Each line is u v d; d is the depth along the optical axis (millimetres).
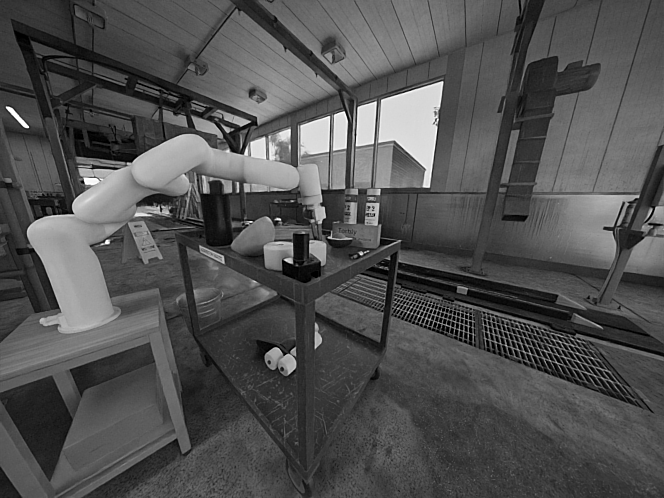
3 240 932
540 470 618
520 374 1006
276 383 736
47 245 426
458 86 3153
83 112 5520
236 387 684
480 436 723
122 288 1867
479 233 2534
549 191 2722
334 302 1757
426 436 726
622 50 2119
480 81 2975
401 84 3696
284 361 739
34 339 445
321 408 647
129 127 6799
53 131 3142
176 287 1940
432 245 3835
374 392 908
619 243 1714
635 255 2323
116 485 560
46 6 2420
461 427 756
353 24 2708
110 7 2461
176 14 2580
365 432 739
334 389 719
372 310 1637
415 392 909
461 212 3469
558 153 2599
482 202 3249
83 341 450
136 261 2699
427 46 3039
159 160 439
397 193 4136
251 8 1726
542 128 1897
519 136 2036
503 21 2529
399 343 1245
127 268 2413
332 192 5203
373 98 4086
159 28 2798
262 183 552
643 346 1167
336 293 1948
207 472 605
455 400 868
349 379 763
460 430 745
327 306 1685
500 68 2804
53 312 557
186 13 2567
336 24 2718
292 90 4449
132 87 3616
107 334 478
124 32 2857
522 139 2001
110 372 948
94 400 586
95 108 4806
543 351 1192
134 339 491
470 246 3471
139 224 2632
